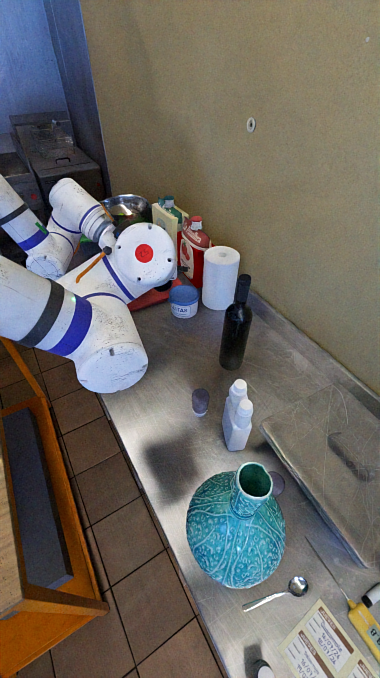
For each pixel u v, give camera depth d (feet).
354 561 1.844
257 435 2.606
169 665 3.571
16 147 7.079
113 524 4.554
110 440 5.463
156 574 4.151
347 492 2.042
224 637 1.752
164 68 3.596
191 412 2.751
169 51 3.405
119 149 5.680
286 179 2.677
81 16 4.961
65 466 5.133
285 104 2.420
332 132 2.184
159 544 4.389
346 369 2.825
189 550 2.035
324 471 2.136
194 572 1.955
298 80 2.259
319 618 1.809
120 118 5.145
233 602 1.857
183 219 4.059
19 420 4.815
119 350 1.291
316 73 2.130
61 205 2.806
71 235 3.002
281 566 1.982
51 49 6.742
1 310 1.048
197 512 1.763
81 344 1.289
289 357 3.218
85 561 3.846
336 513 1.951
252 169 2.981
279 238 3.010
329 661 1.690
